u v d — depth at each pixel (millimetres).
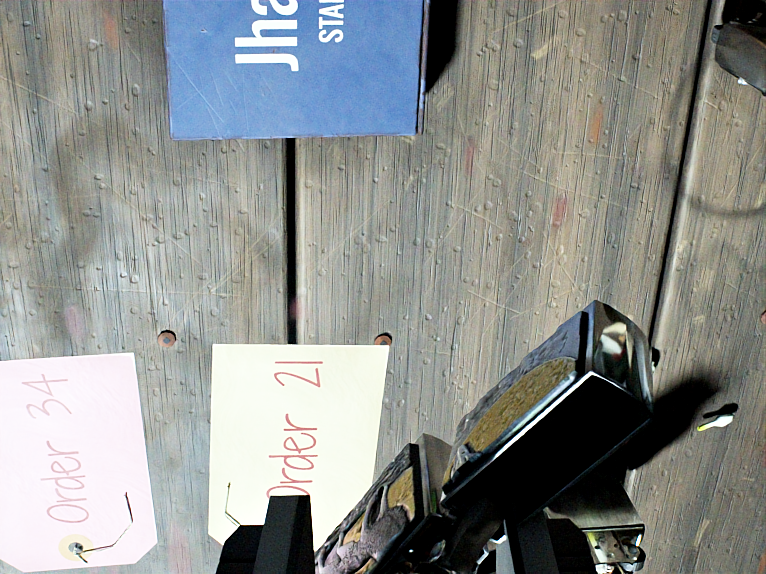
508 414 155
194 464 370
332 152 321
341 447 375
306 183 325
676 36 321
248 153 316
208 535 387
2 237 315
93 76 296
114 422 353
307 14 280
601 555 359
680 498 420
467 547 156
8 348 334
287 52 284
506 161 333
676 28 320
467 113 322
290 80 289
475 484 171
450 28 308
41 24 287
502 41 313
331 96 293
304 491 382
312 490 383
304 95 291
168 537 384
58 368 339
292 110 293
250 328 346
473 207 339
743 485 423
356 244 338
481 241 345
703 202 353
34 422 348
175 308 338
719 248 363
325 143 319
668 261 366
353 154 322
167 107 305
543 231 348
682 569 442
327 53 287
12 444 351
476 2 305
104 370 342
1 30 285
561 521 168
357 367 359
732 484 422
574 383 145
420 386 370
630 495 415
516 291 357
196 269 332
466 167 331
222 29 278
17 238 316
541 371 155
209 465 371
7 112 297
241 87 287
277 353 351
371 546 170
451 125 323
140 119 305
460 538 156
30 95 296
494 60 315
